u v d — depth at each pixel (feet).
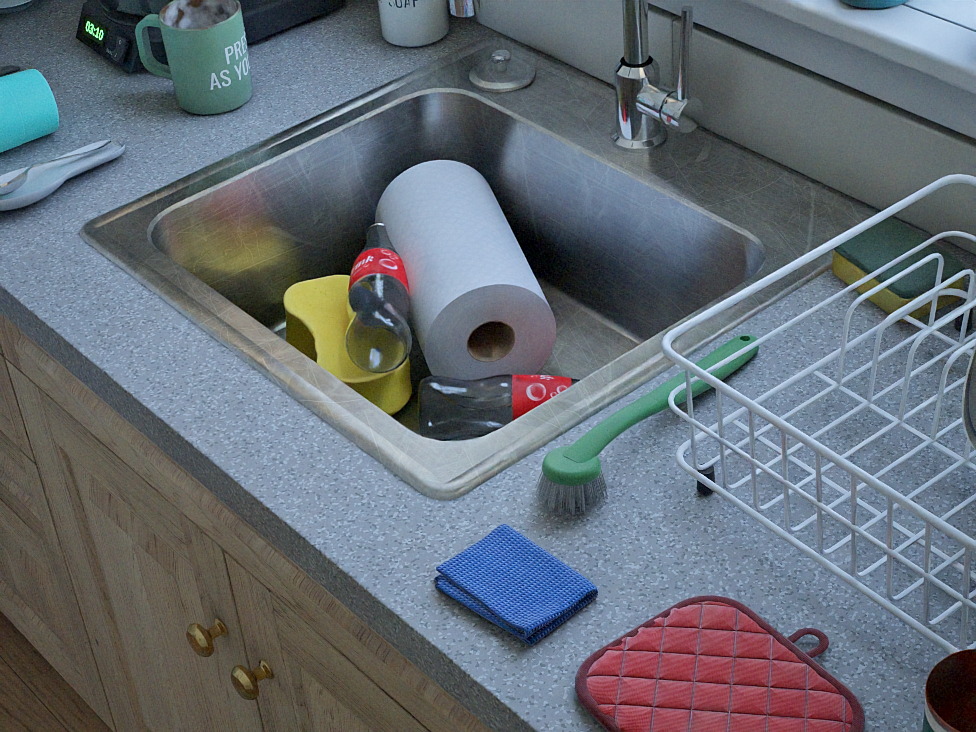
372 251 5.582
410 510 4.286
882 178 5.081
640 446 4.408
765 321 4.776
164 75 5.999
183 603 5.671
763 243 5.056
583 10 5.795
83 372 4.964
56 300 5.116
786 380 4.446
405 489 4.348
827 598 3.949
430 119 5.973
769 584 3.997
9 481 6.706
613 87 5.854
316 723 5.229
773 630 3.842
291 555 4.353
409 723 4.612
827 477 4.264
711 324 4.764
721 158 5.436
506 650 3.899
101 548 6.120
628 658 3.802
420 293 5.433
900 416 4.283
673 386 4.444
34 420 6.023
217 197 5.553
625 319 5.708
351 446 4.494
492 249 5.448
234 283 5.719
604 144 5.555
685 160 5.443
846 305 4.805
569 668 3.843
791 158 5.340
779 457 4.217
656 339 4.737
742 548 4.095
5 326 5.799
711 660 3.779
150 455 5.278
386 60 6.127
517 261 5.459
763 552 4.079
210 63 5.788
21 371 5.906
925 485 4.101
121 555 5.954
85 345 4.930
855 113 5.049
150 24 5.891
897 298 4.690
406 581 4.094
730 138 5.514
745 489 4.253
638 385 4.594
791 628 3.886
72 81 6.183
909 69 4.831
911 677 3.749
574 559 4.109
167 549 5.601
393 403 5.440
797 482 4.259
